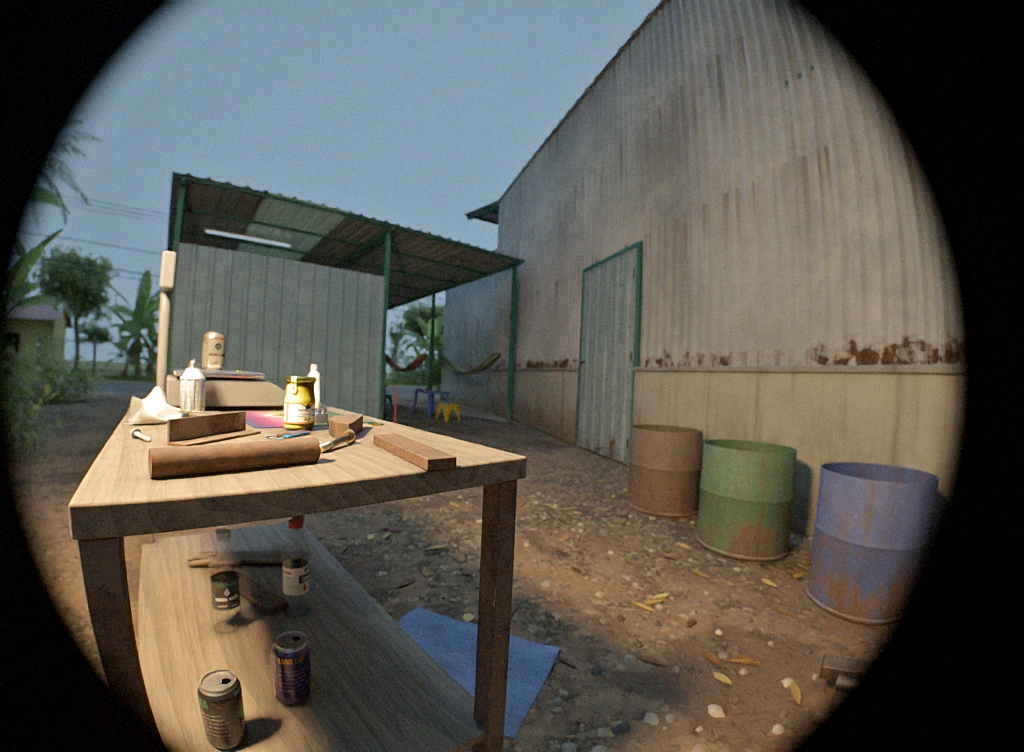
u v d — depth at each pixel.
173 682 0.662
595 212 4.916
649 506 2.589
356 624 0.938
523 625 1.373
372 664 0.801
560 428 5.586
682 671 1.122
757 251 2.647
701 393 3.082
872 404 1.845
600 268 4.714
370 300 5.529
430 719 0.665
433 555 1.904
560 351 5.788
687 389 3.236
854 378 1.947
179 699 0.622
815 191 2.181
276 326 4.805
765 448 2.204
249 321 4.636
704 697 1.006
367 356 5.523
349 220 5.495
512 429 6.428
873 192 1.829
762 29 2.449
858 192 1.927
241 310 4.573
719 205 2.988
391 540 2.051
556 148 6.131
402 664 0.809
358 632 0.908
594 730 0.913
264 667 0.755
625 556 1.942
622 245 4.287
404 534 2.137
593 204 4.945
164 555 1.169
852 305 2.007
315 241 6.245
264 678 0.723
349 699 0.697
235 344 4.550
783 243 2.443
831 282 2.129
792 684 1.002
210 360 1.219
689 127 3.259
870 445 1.842
